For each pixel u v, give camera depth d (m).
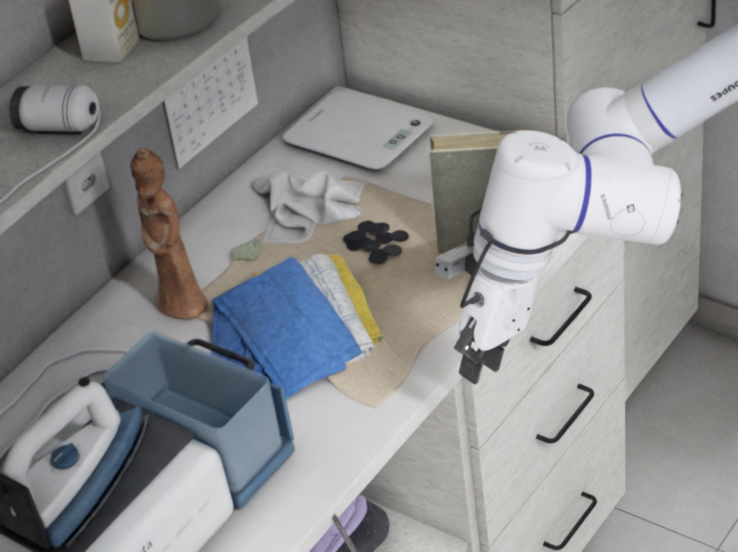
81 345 2.342
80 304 2.406
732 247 3.471
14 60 2.063
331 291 2.328
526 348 2.524
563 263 2.481
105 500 1.924
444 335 2.333
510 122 2.701
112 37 2.045
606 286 2.721
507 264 1.958
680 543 3.235
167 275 2.323
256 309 2.297
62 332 2.364
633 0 2.692
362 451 2.176
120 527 1.909
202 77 2.453
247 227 2.524
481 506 2.610
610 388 2.914
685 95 1.973
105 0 1.998
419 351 2.310
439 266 2.025
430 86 2.736
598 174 1.916
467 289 1.965
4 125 1.987
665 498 3.319
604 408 2.924
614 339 2.844
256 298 2.311
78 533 1.886
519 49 2.573
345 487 2.131
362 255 2.464
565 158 1.898
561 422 2.765
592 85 2.678
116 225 2.413
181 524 1.974
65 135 1.960
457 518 2.634
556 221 1.925
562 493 2.891
